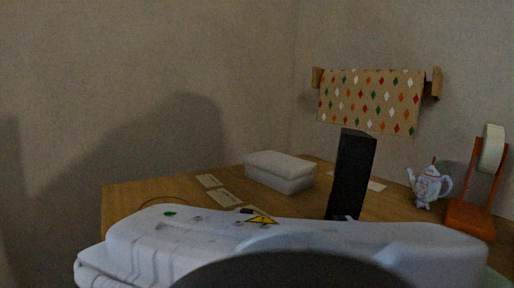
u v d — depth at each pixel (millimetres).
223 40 614
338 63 659
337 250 68
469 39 330
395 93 433
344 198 192
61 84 372
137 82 492
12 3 233
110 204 333
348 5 585
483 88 328
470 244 55
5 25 239
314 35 718
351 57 617
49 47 329
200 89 610
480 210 304
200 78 601
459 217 288
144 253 72
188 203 376
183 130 607
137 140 528
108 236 79
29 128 339
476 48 321
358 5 557
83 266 65
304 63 776
